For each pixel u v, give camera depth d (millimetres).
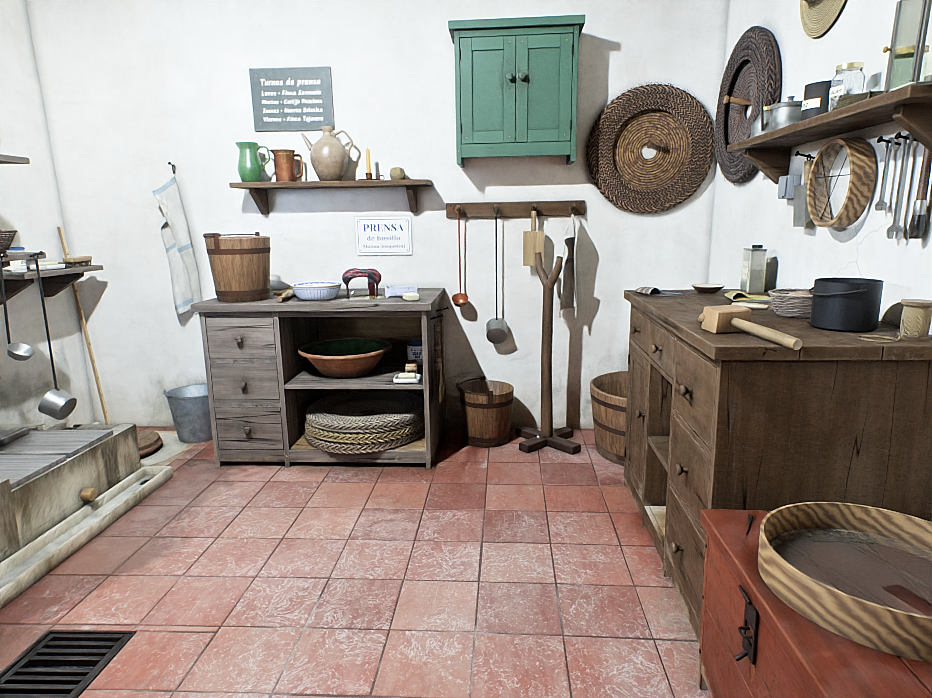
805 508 1349
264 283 2908
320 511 2521
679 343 1835
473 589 1977
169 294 3445
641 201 3113
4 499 2134
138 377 3560
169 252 3362
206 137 3251
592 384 3052
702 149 3043
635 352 2460
